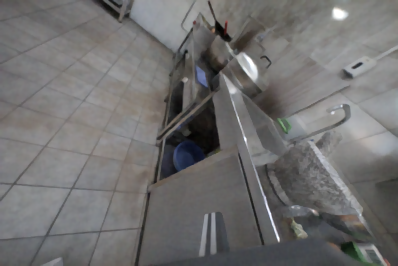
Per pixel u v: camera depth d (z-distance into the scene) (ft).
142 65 5.187
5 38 2.605
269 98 3.763
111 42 4.652
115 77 3.966
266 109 3.699
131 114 3.678
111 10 5.718
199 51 4.596
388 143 1.923
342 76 2.671
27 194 1.846
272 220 0.847
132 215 2.527
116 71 4.115
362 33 2.689
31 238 1.693
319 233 1.301
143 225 2.564
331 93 2.651
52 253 1.740
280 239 0.794
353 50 2.696
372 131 2.084
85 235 2.007
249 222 0.963
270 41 4.660
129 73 4.465
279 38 4.374
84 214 2.113
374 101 2.193
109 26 5.040
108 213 2.312
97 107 3.134
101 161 2.635
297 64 3.490
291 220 0.978
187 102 2.831
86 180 2.338
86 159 2.489
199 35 4.864
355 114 2.309
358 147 2.134
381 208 1.766
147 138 3.631
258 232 0.899
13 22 2.851
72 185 2.188
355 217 1.197
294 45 3.875
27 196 1.837
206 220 0.317
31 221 1.758
